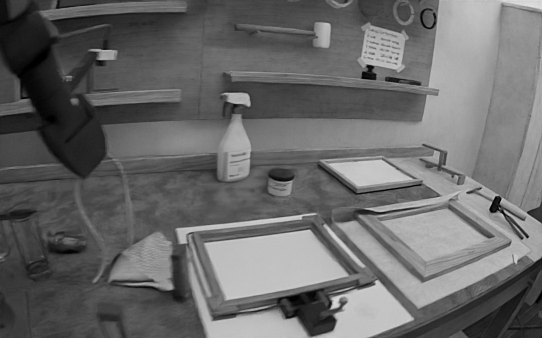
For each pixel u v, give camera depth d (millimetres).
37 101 383
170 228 804
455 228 913
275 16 1035
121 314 413
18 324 423
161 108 1031
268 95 1143
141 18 891
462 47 1385
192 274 655
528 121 1378
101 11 778
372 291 651
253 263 709
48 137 420
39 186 901
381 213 929
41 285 544
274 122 1211
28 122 873
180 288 567
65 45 832
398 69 1283
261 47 1065
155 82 991
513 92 1442
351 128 1338
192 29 963
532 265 757
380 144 1425
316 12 1074
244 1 980
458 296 641
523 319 1587
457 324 665
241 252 740
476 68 1471
